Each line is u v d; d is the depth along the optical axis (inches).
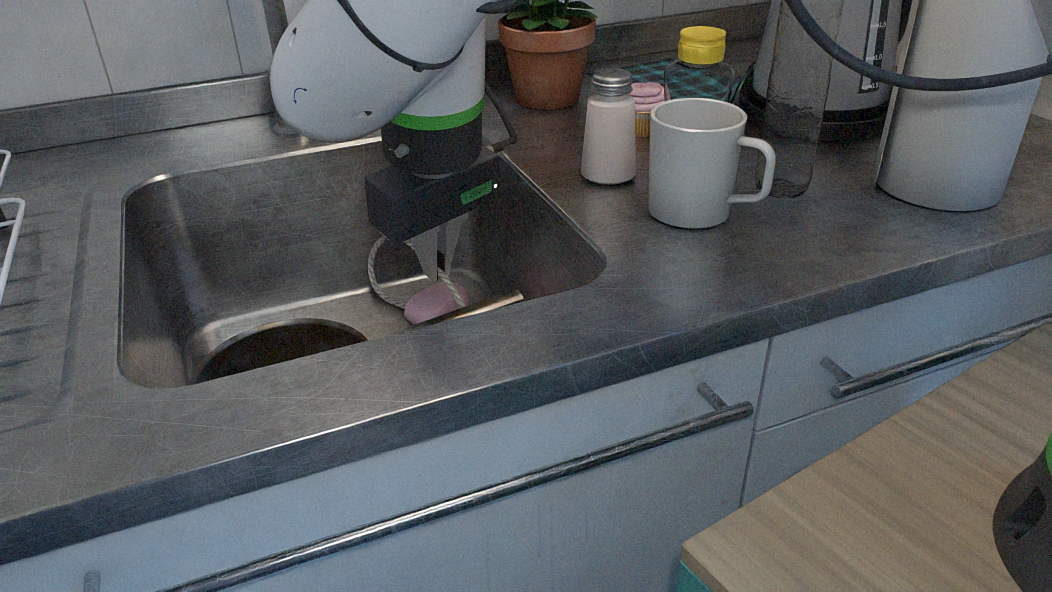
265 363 31.94
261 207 36.01
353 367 22.18
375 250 38.75
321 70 22.05
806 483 21.02
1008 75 17.51
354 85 22.05
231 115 39.13
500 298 31.77
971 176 28.08
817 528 19.76
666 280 25.54
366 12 20.31
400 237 31.71
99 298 25.61
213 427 20.25
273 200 36.08
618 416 25.17
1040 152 33.16
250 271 37.16
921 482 20.93
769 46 35.22
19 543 18.18
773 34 34.85
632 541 28.90
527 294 34.61
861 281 25.24
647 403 25.39
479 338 23.17
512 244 35.25
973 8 25.46
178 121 38.32
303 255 37.81
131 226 31.68
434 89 27.67
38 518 18.05
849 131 34.34
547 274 32.07
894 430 22.61
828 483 21.00
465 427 21.77
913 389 31.11
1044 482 17.90
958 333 30.36
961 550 19.07
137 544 20.45
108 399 21.30
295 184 36.14
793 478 21.18
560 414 24.10
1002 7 25.05
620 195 30.84
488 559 26.24
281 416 20.53
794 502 20.48
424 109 28.18
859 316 27.41
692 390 25.93
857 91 33.94
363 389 21.36
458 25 20.55
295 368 22.21
